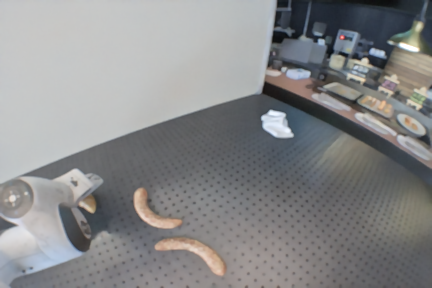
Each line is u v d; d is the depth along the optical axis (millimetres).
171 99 680
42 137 416
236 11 539
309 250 274
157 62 531
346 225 313
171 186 447
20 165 393
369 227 291
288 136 641
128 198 402
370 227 290
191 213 387
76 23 289
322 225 326
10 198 109
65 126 459
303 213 364
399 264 170
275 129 671
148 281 216
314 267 234
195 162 529
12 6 143
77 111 460
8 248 82
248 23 614
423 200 308
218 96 836
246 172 494
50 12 222
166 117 728
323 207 372
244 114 785
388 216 303
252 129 683
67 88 394
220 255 282
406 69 829
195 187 447
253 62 810
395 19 1414
